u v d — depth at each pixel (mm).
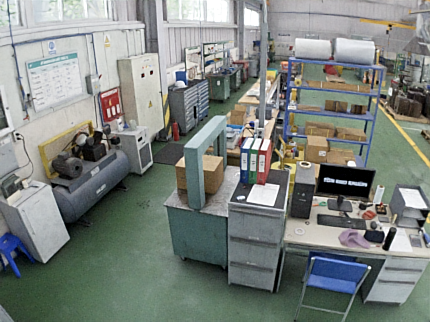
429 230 2928
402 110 6975
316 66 17239
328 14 17646
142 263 2750
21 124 2658
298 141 5647
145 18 4728
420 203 1972
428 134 5645
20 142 2699
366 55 3627
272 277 2260
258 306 2262
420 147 5289
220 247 2473
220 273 2636
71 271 2577
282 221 1969
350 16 17191
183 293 2411
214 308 2259
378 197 3102
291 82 4425
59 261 2690
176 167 2563
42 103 2904
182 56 7046
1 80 2305
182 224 2487
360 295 2251
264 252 2155
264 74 2636
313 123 4552
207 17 8122
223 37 10336
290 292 2380
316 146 3854
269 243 2091
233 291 2429
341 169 2221
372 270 2129
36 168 2971
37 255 2555
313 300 2272
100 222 3357
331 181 2296
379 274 1946
